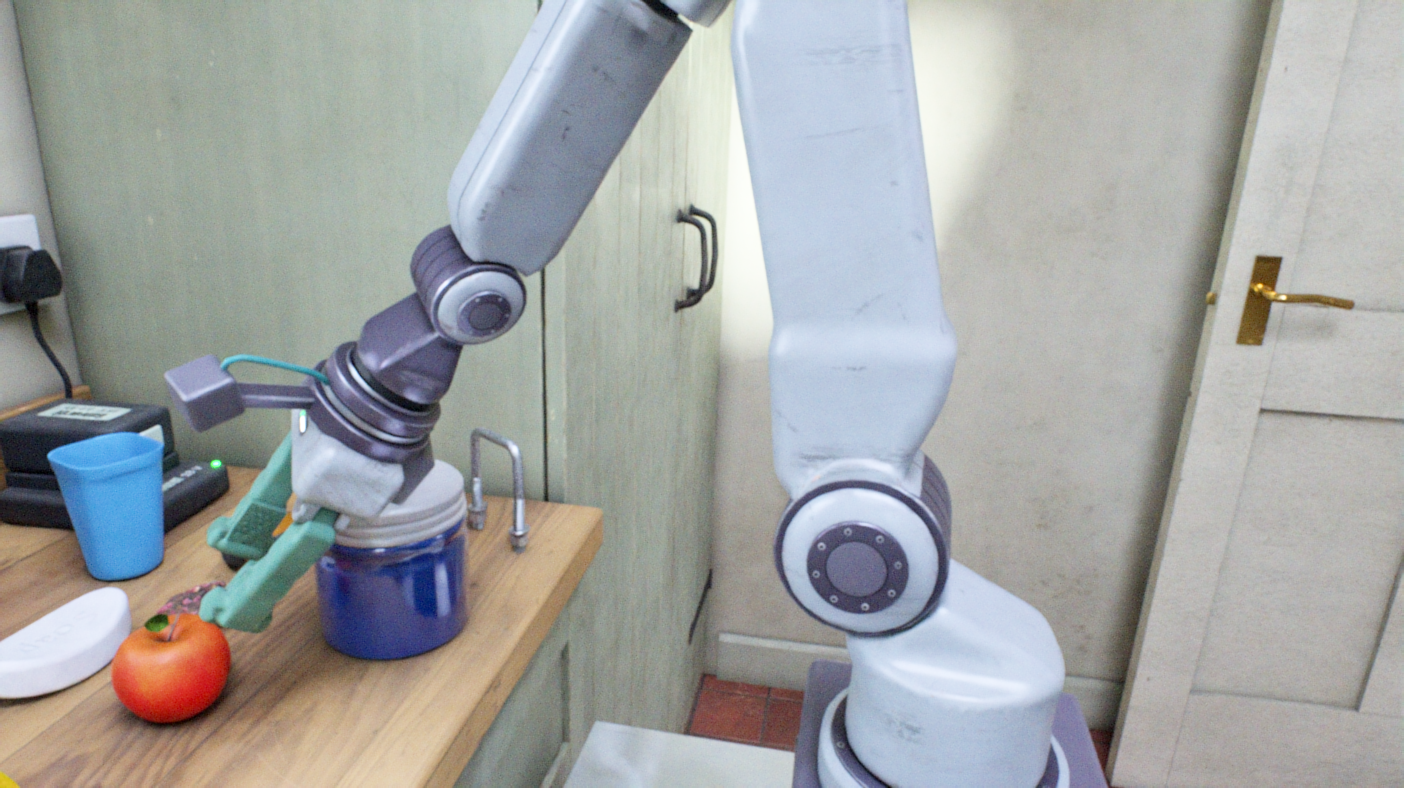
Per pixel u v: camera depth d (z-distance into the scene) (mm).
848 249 370
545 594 688
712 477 1882
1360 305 1454
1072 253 1680
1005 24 1583
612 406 995
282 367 420
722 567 2000
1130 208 1639
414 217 791
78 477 629
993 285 1721
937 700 391
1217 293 1476
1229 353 1491
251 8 759
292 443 461
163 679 498
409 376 440
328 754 505
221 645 529
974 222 1692
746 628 2037
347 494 444
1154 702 1703
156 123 804
